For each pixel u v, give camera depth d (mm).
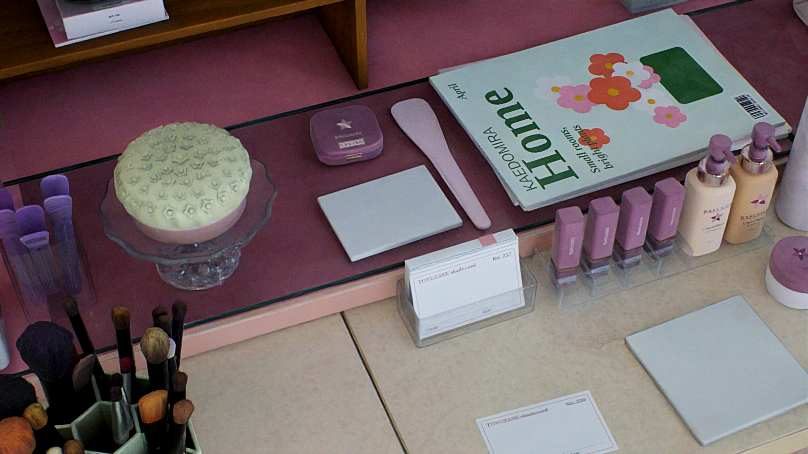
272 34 1164
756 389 894
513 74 1085
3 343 863
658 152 1013
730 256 996
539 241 986
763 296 966
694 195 949
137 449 758
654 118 1043
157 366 735
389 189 997
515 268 939
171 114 1082
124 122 1074
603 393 900
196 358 923
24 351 731
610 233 939
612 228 935
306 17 1183
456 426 879
